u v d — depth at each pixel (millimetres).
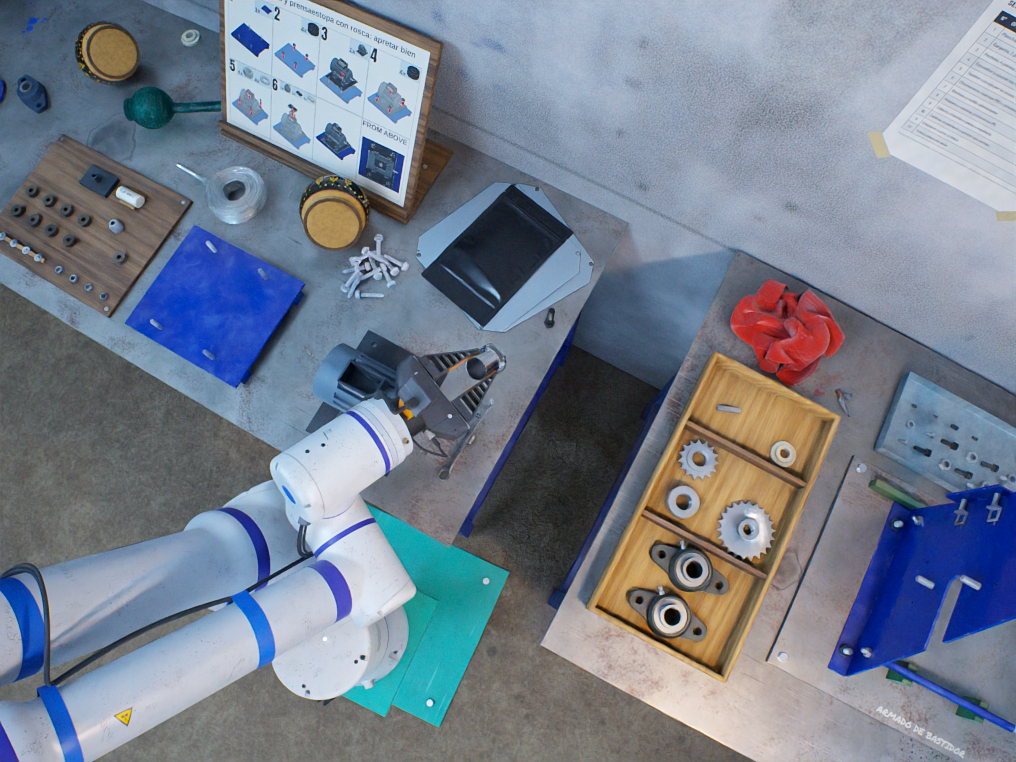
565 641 1014
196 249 1254
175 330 1213
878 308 1131
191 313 1221
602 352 1995
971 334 1056
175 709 717
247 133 1312
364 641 1011
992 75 662
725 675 965
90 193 1304
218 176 1288
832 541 1045
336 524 933
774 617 1024
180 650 733
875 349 1135
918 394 1114
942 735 970
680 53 867
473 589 1866
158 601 848
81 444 1971
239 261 1248
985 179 783
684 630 985
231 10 1155
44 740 611
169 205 1297
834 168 906
